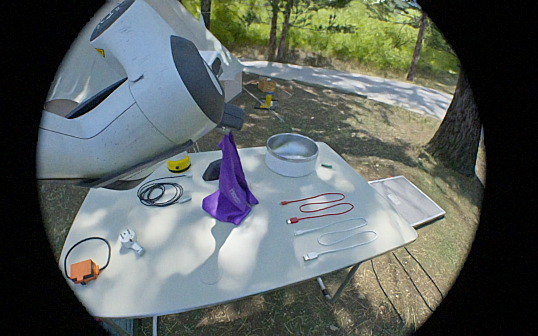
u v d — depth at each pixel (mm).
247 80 5419
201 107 180
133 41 163
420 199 1658
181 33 2822
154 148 190
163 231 508
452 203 1665
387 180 1873
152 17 180
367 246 502
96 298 345
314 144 795
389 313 927
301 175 731
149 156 194
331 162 835
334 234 532
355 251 489
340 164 826
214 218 556
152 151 191
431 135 3049
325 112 3522
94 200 574
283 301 993
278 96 4216
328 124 3055
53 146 120
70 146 140
